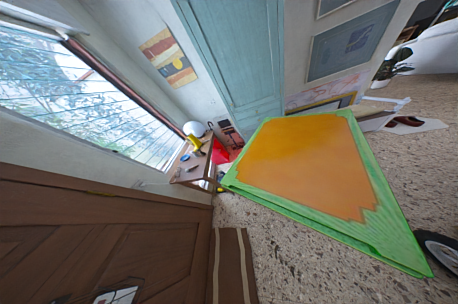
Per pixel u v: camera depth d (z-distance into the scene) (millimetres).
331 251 610
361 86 1167
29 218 281
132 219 470
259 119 1136
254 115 1093
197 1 525
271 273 622
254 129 1265
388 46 925
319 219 302
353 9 756
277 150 591
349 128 538
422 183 705
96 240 362
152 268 467
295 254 648
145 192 559
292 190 391
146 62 968
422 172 749
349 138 489
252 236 791
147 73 1039
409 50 1434
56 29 556
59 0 597
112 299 293
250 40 644
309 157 481
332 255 598
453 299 416
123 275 386
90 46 665
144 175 631
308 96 1249
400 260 211
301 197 362
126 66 846
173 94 1213
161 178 725
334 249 612
